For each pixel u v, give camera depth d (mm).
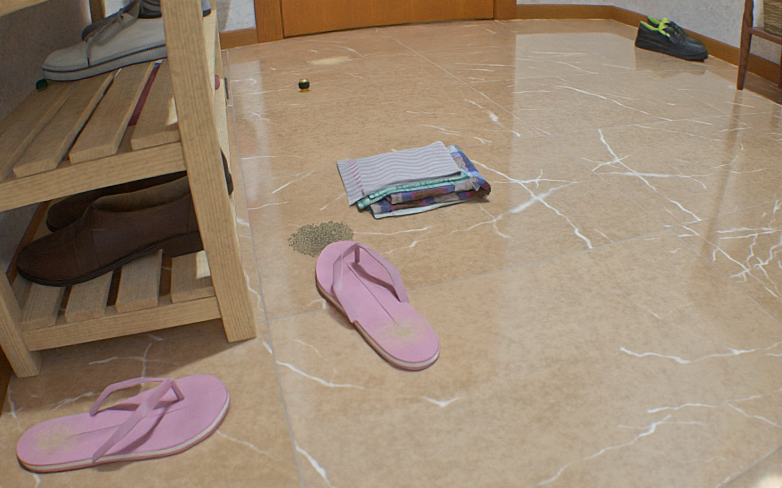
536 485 452
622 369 567
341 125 1216
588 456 474
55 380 559
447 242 799
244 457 486
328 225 846
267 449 496
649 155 1051
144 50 777
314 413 536
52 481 436
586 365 578
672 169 995
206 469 471
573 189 929
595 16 2456
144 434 488
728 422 483
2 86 671
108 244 603
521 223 837
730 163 1023
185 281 603
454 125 1195
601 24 2335
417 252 779
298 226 850
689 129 1185
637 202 885
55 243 600
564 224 831
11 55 706
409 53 1783
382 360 600
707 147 1093
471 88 1428
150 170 508
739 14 1724
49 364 581
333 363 598
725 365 553
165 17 440
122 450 467
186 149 505
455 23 2256
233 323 615
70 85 733
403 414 534
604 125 1193
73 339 564
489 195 916
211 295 599
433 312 668
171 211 621
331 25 2149
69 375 568
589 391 545
